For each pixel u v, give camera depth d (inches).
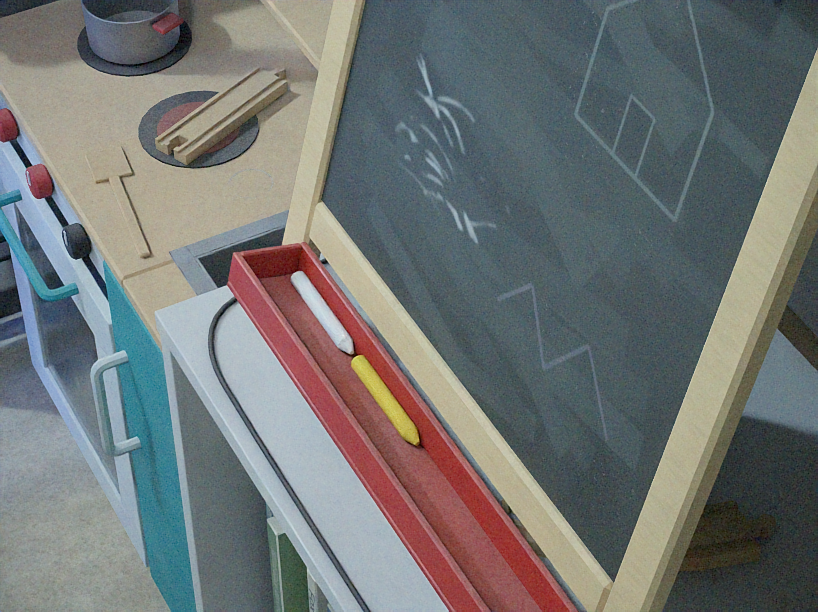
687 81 38.90
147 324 70.49
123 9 82.57
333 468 51.75
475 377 47.29
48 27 82.38
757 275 37.67
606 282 42.19
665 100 39.58
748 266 37.85
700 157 38.91
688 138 39.14
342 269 51.74
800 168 36.20
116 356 75.39
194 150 75.96
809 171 36.01
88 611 87.94
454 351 47.93
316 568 49.53
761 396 53.39
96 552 90.26
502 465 46.46
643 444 41.92
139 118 78.16
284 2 65.26
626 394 42.18
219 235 73.17
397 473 48.22
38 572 89.49
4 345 99.53
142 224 73.81
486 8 44.55
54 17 82.86
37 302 90.15
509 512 50.63
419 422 49.08
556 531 44.91
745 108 37.55
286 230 54.14
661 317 40.74
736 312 38.36
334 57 50.42
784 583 48.99
